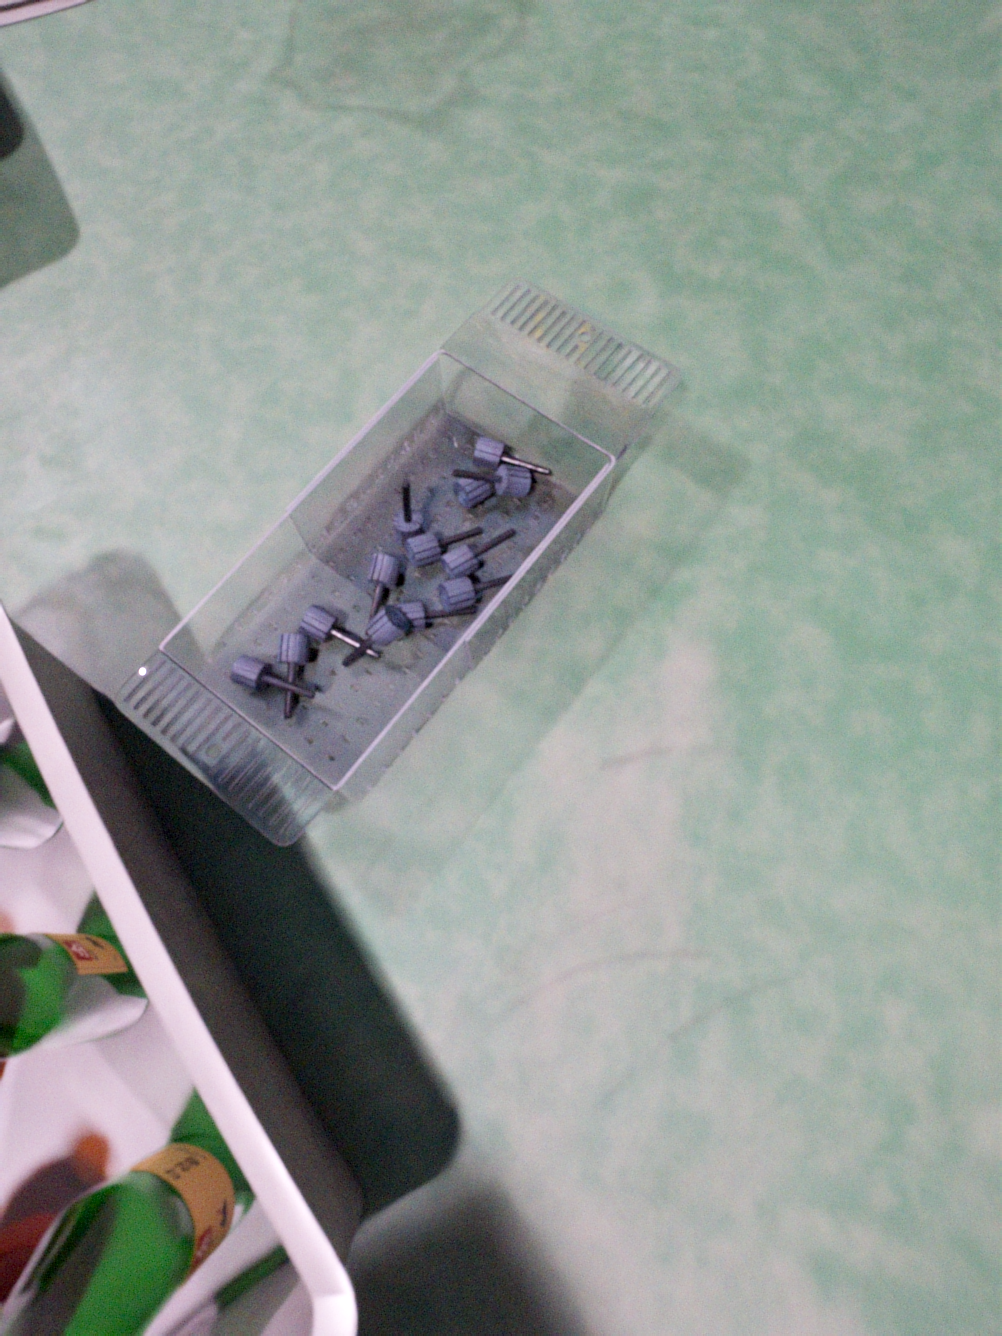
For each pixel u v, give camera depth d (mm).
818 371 659
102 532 631
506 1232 465
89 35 836
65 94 809
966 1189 464
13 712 572
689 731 563
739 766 554
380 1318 452
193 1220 384
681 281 694
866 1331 445
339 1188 433
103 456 654
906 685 569
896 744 556
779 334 672
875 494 620
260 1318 393
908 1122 476
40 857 541
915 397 648
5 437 665
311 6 844
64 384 681
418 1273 459
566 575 606
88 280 720
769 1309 447
